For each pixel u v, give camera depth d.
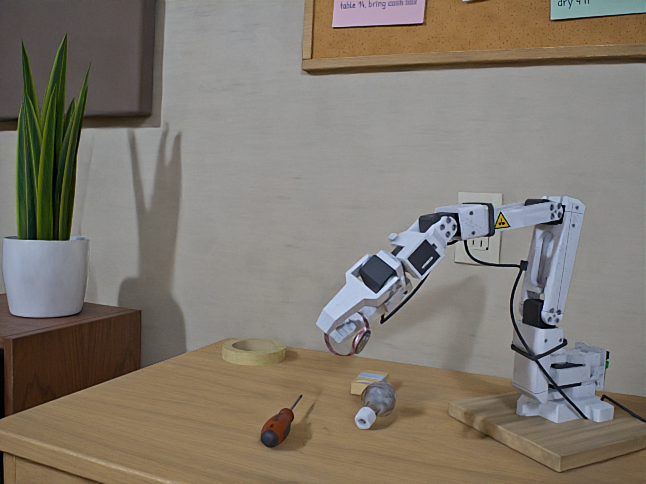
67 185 1.005
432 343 0.957
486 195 0.908
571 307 0.871
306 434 0.639
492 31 0.886
